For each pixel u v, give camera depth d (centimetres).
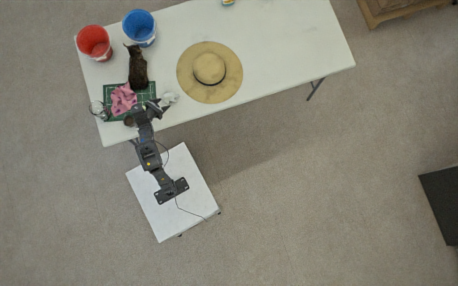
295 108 283.7
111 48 210.3
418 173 272.9
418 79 287.3
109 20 299.7
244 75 211.1
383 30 295.6
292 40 215.0
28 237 266.5
